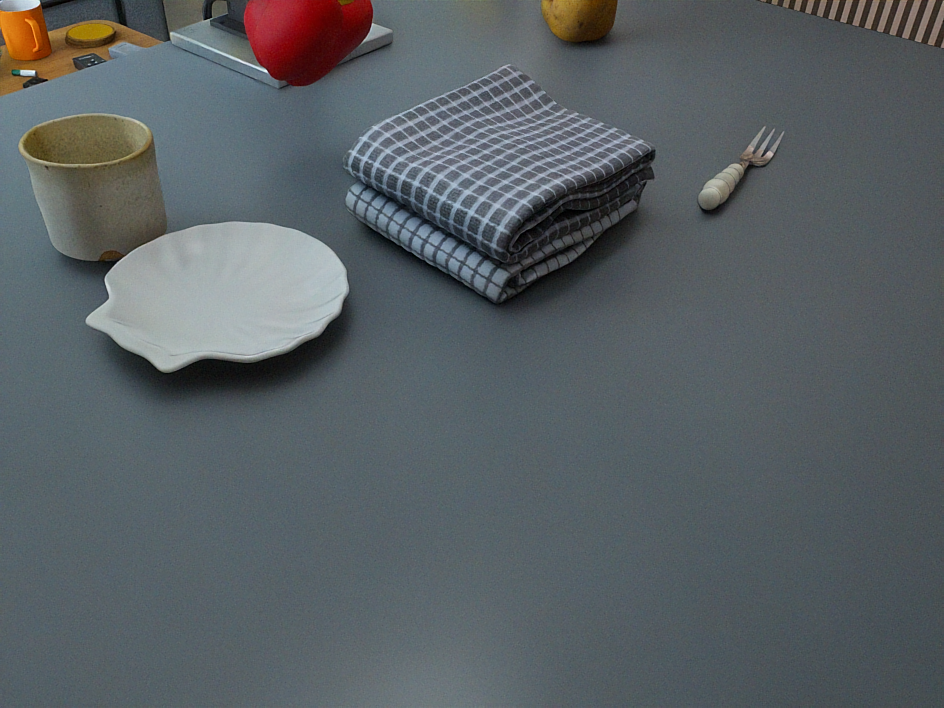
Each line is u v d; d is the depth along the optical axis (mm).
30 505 444
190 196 673
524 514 450
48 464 465
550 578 421
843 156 756
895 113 824
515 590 415
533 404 511
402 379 524
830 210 687
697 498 461
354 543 433
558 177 571
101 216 565
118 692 371
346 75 849
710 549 437
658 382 529
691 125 791
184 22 3013
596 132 640
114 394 506
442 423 497
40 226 635
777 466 480
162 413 496
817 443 495
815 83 870
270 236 603
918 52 940
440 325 564
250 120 771
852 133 790
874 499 465
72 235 574
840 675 387
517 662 387
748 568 429
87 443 477
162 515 442
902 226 672
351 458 475
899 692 382
